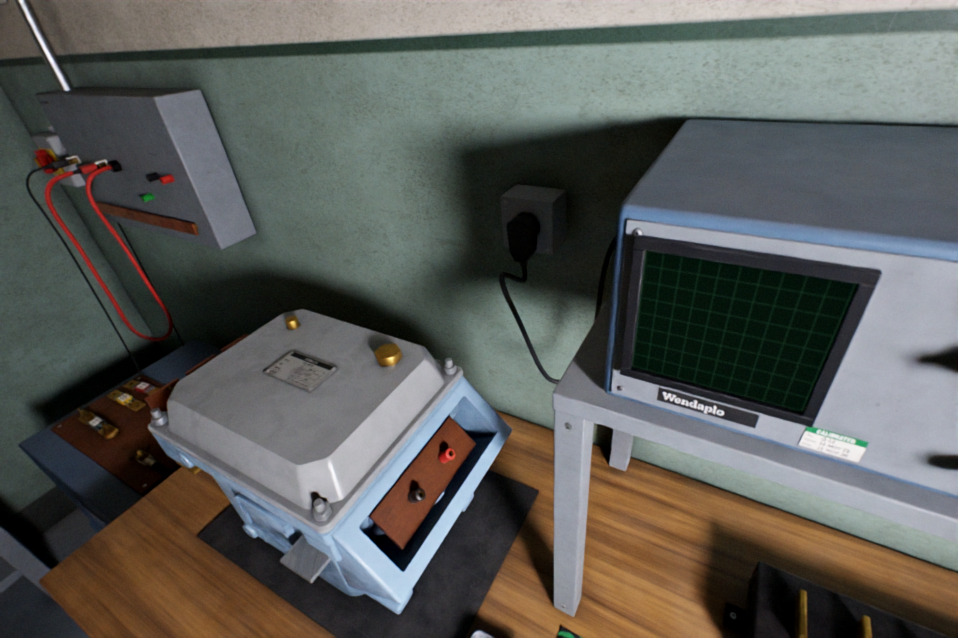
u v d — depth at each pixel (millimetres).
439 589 653
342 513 485
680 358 330
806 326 275
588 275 672
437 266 813
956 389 255
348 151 773
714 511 724
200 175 899
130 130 896
